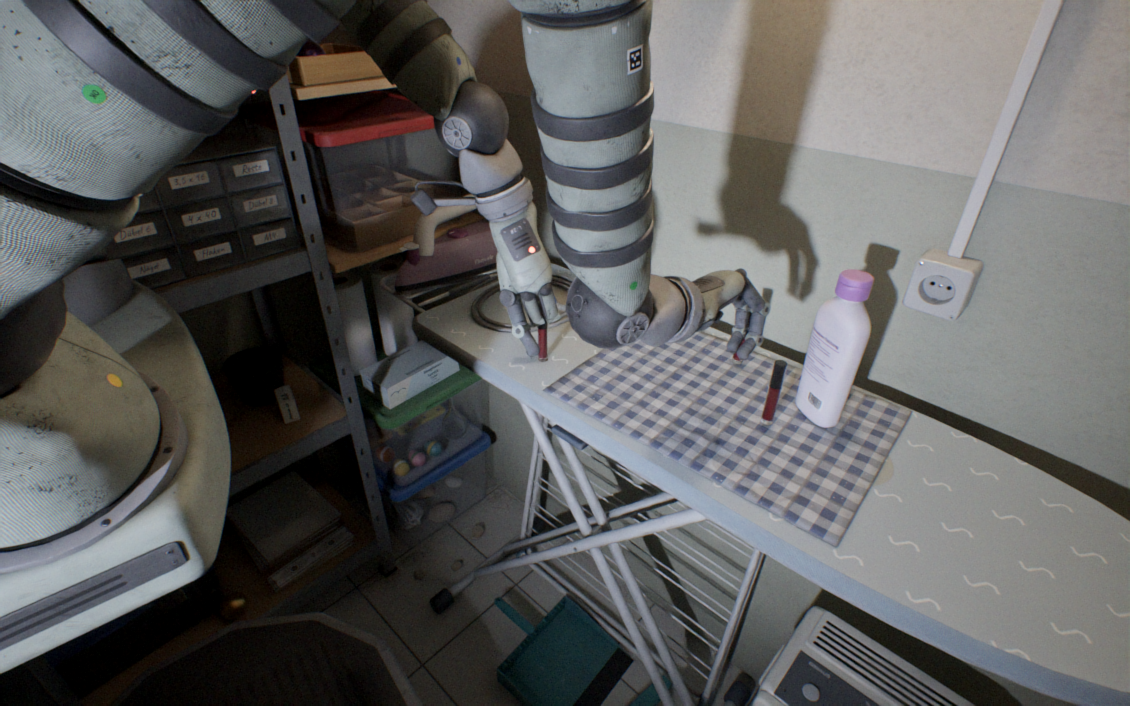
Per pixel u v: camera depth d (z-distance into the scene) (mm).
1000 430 789
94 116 252
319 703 1064
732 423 776
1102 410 702
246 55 264
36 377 355
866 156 775
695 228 1001
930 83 697
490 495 1841
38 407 344
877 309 841
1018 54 633
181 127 274
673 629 1467
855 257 834
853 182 798
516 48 1126
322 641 1163
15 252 270
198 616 1320
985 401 788
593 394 828
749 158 887
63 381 371
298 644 1159
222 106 282
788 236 892
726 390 838
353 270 1647
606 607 1517
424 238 1082
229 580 1420
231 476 1149
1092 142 619
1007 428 782
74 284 633
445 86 570
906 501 665
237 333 1475
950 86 685
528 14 337
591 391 833
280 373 1332
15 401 333
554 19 325
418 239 1083
